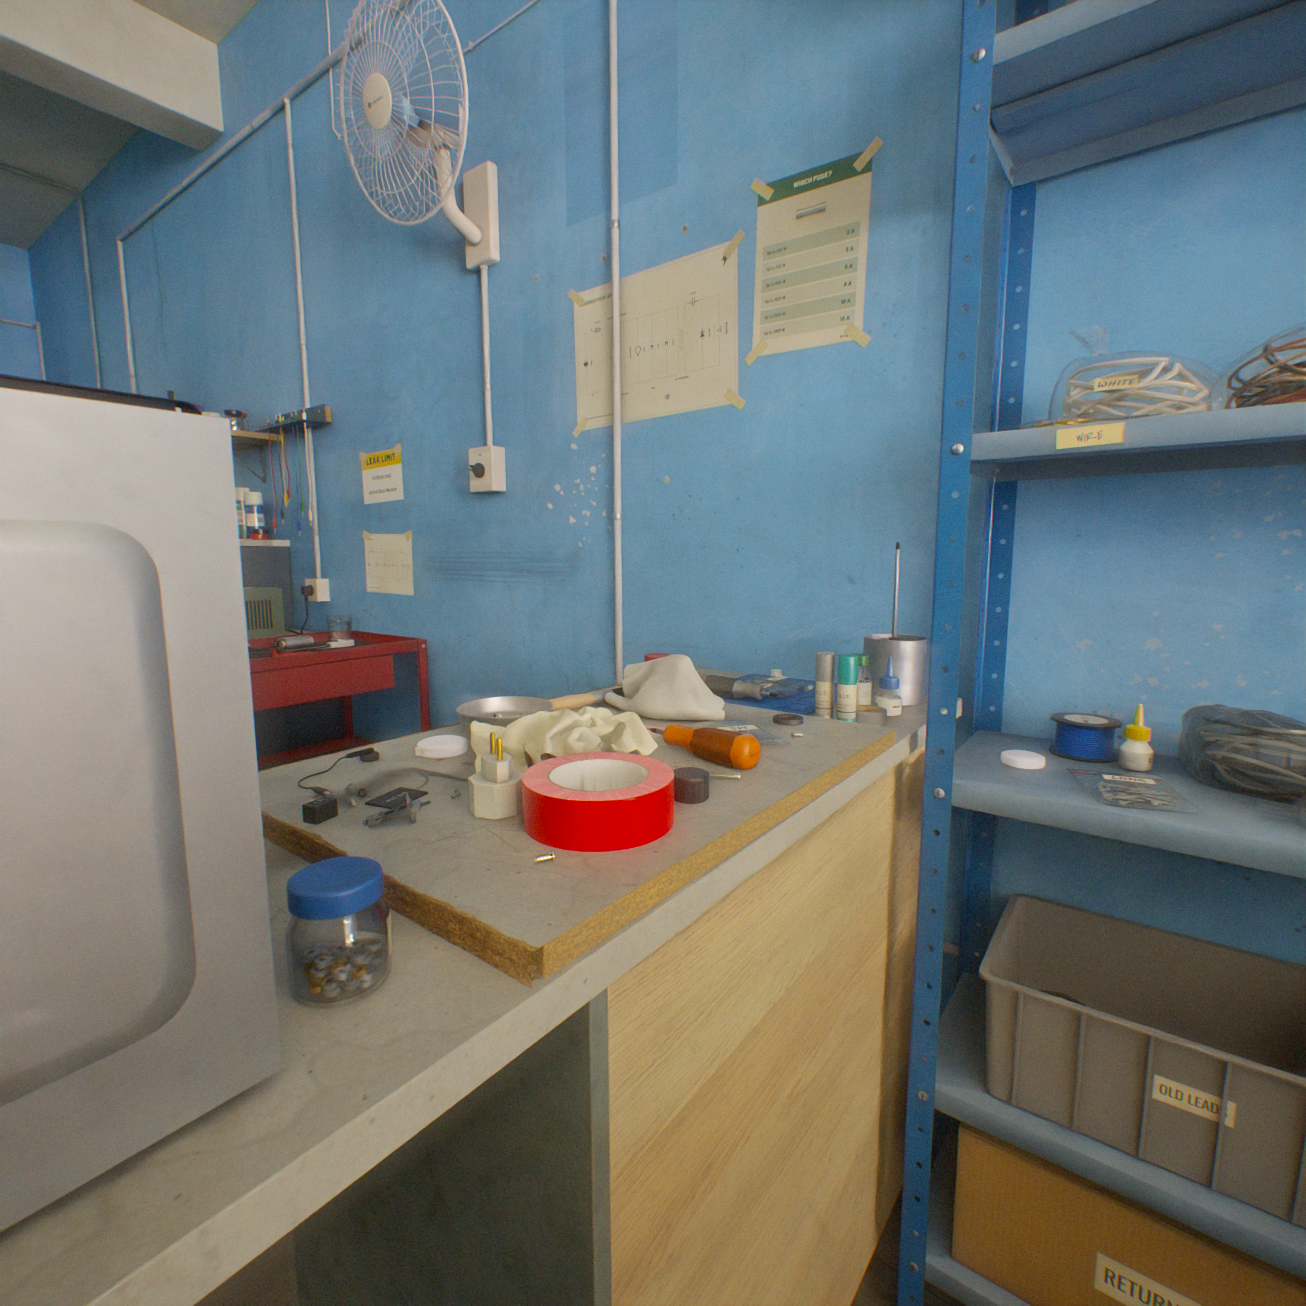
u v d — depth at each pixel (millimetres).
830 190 1170
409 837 517
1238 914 941
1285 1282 717
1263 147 846
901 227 1109
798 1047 713
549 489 1649
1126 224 935
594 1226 456
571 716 669
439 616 1967
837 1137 833
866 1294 1018
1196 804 768
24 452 217
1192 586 933
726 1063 588
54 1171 237
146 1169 263
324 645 2036
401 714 2139
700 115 1303
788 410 1259
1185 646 945
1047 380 1009
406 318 1914
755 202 1255
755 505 1320
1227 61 777
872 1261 1065
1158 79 806
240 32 2291
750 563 1340
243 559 2334
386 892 455
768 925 633
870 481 1182
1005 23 994
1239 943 943
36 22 2023
